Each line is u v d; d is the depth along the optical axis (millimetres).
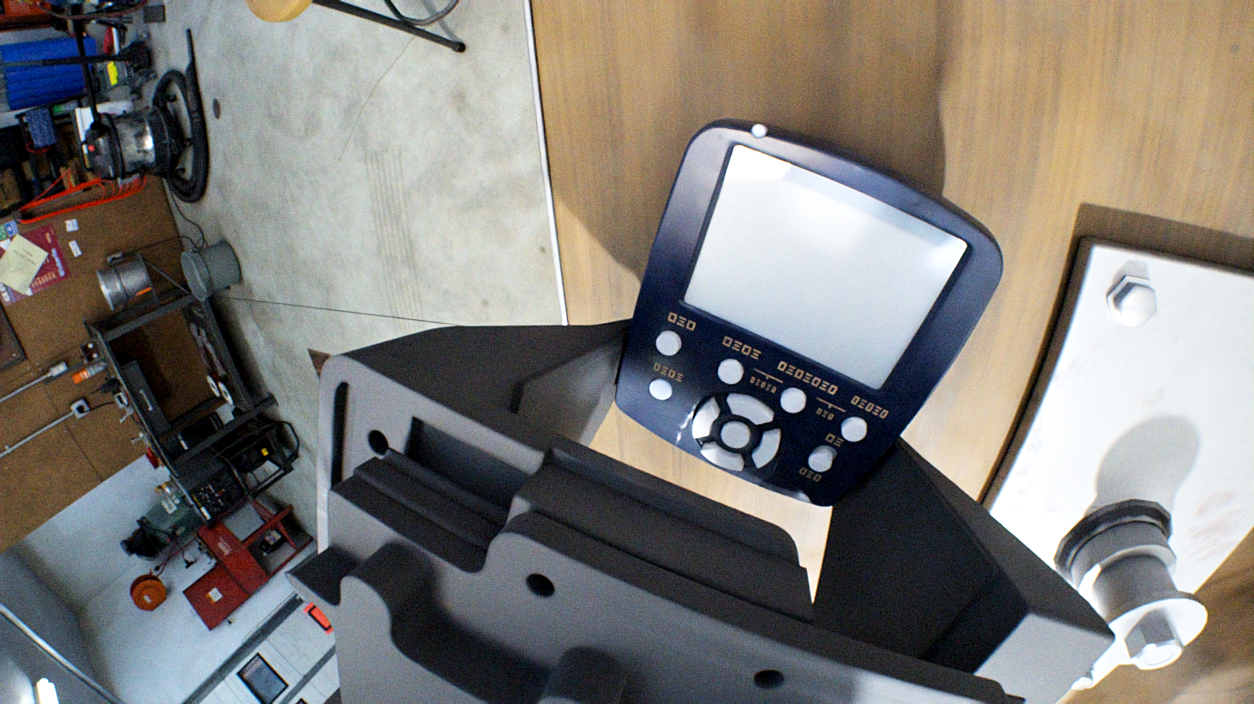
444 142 1189
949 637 50
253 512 4610
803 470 96
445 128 1164
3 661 1385
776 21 86
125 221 2103
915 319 73
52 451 1799
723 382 95
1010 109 72
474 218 1272
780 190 74
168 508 3814
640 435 165
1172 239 62
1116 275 68
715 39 94
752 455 99
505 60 995
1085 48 57
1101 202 69
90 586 3182
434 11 996
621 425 166
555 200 135
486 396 53
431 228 1363
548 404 72
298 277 1875
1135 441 78
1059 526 98
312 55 1235
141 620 3089
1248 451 60
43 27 2043
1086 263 72
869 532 84
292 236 1753
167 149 1767
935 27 71
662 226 85
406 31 841
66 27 2204
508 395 59
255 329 2401
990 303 93
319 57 1227
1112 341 74
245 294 2263
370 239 1519
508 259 1289
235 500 2562
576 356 77
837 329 81
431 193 1297
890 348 77
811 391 87
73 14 1390
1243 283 51
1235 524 66
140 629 2996
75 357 1922
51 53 1661
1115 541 82
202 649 2948
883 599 69
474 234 1300
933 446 116
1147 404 74
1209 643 85
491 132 1112
